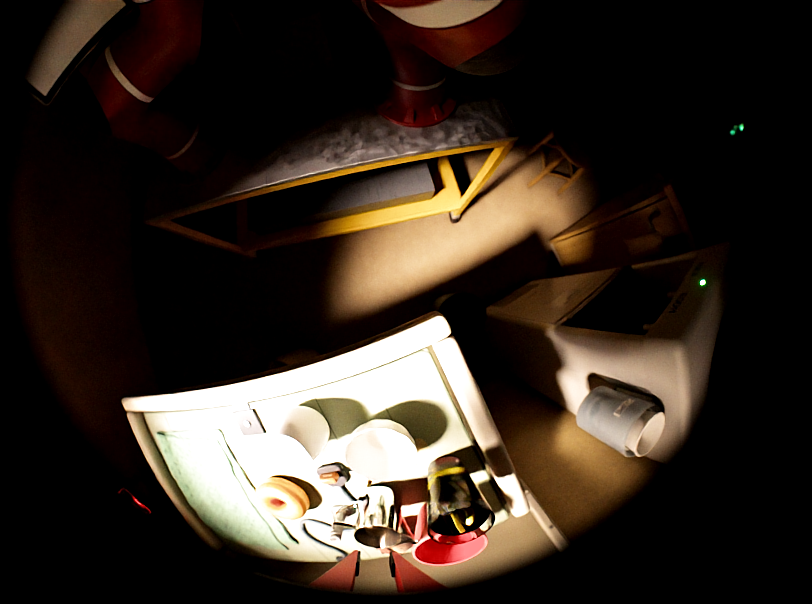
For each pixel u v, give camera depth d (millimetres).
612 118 942
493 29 130
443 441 265
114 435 421
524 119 1386
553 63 1571
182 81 1762
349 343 1053
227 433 270
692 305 168
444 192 1023
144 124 325
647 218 500
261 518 198
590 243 794
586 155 854
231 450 258
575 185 1232
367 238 1204
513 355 746
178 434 254
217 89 1641
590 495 160
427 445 264
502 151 577
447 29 132
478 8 106
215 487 218
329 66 1223
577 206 1192
